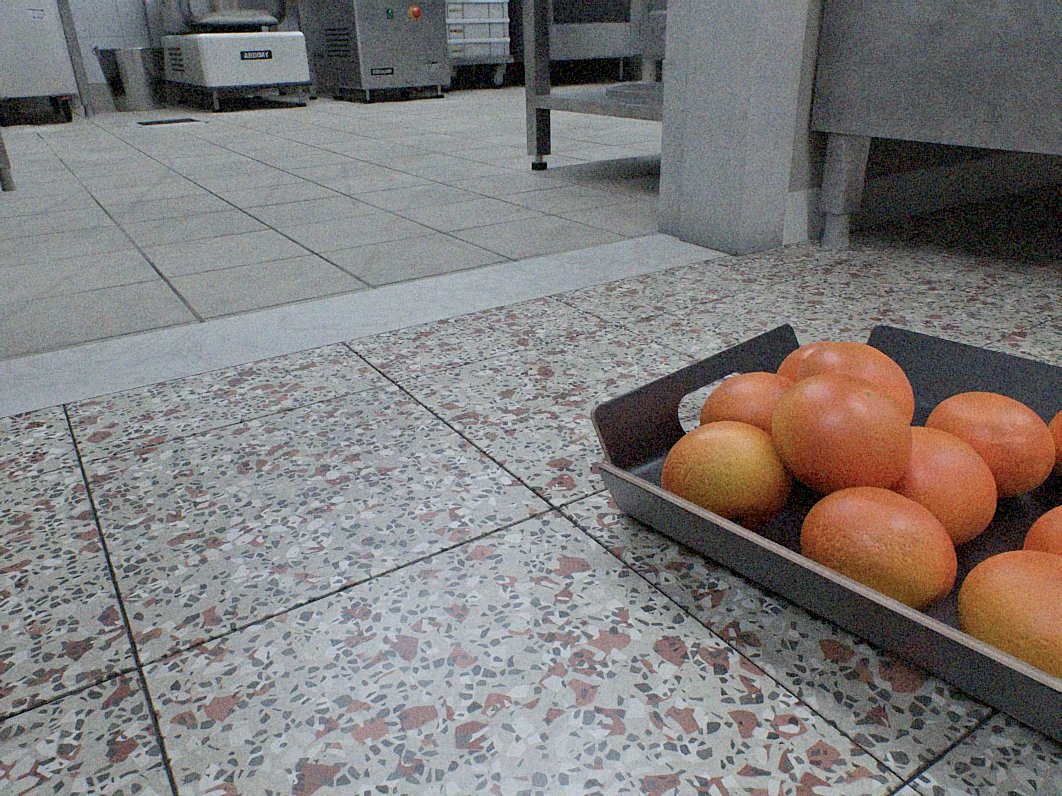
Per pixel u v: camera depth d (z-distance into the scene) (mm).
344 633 416
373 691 379
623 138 2237
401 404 670
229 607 437
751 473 431
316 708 370
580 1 4684
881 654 392
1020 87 839
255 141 2394
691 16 1033
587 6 4643
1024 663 313
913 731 349
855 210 1082
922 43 914
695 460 439
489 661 395
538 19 1637
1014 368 595
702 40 1027
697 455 439
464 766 339
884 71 960
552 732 354
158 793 330
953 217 1248
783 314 853
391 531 500
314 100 3850
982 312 842
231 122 2950
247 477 566
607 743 348
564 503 525
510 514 514
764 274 990
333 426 636
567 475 556
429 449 597
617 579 451
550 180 1646
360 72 3506
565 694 374
